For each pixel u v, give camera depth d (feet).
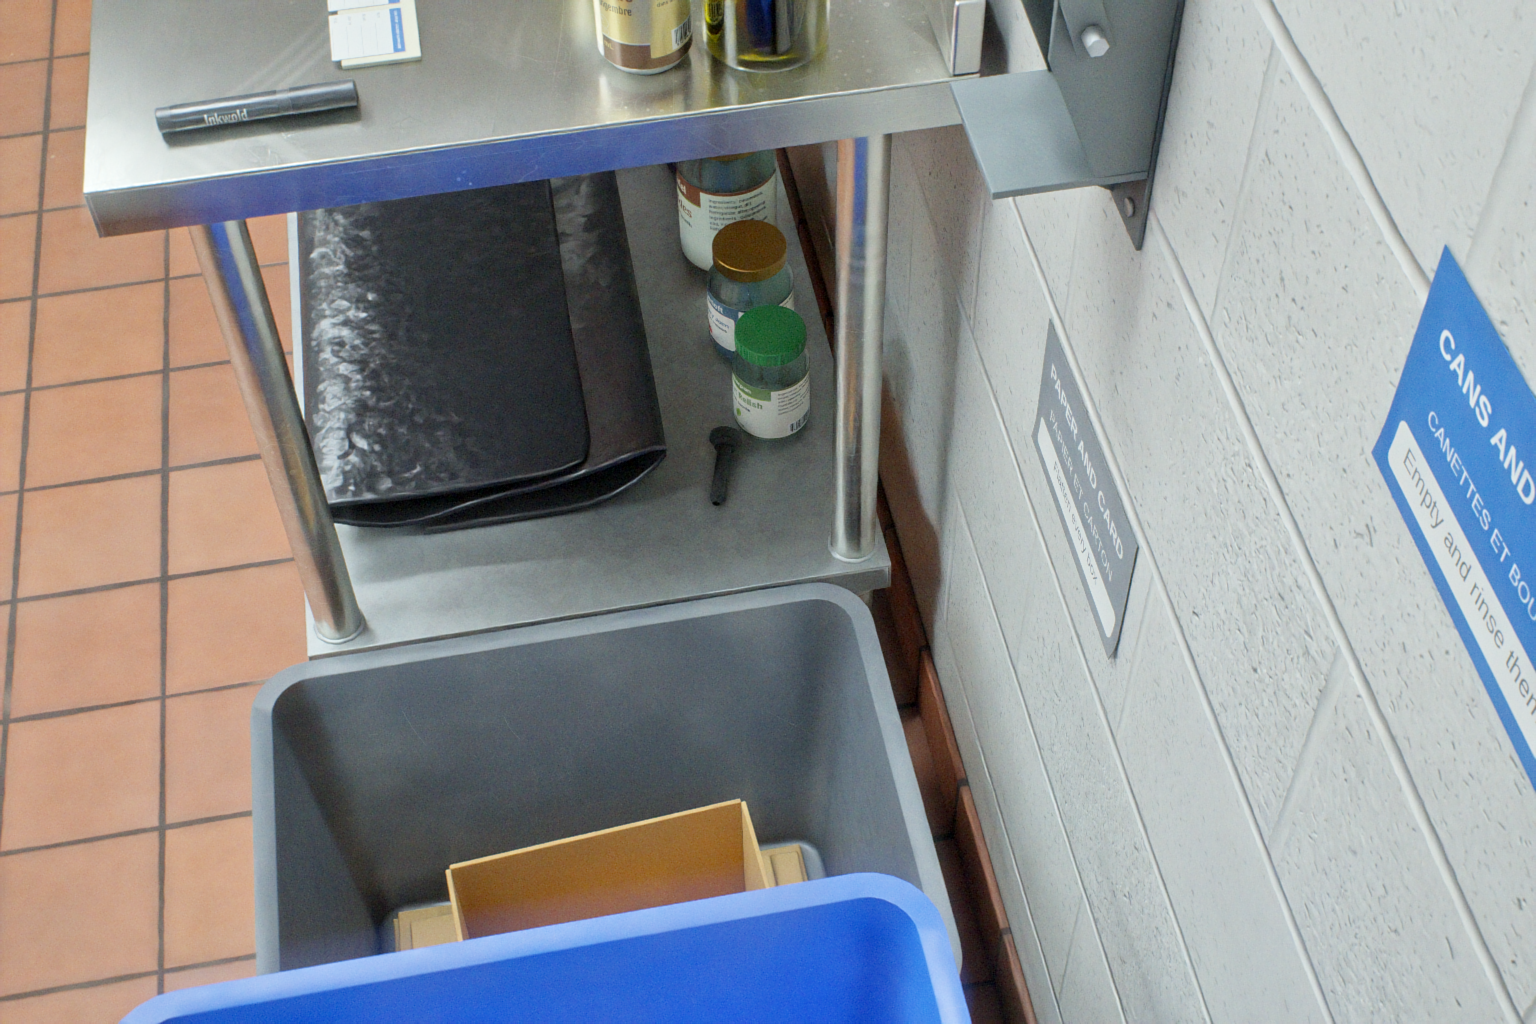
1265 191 3.071
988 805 6.023
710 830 5.910
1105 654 4.419
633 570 5.999
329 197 4.397
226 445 7.651
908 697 6.877
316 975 4.105
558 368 6.249
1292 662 3.265
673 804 6.257
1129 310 3.857
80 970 6.272
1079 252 4.140
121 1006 6.193
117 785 6.698
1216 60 3.194
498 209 6.730
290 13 4.642
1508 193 2.325
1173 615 3.874
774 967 4.348
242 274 4.725
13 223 8.459
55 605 7.178
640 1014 4.393
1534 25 2.211
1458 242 2.467
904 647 6.925
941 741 6.475
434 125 4.384
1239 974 3.803
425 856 6.215
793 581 5.979
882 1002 4.497
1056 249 4.314
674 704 5.903
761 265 6.211
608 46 4.430
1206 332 3.437
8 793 6.684
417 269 6.533
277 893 5.111
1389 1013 3.077
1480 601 2.544
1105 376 4.089
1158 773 4.144
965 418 5.508
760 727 6.057
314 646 5.842
